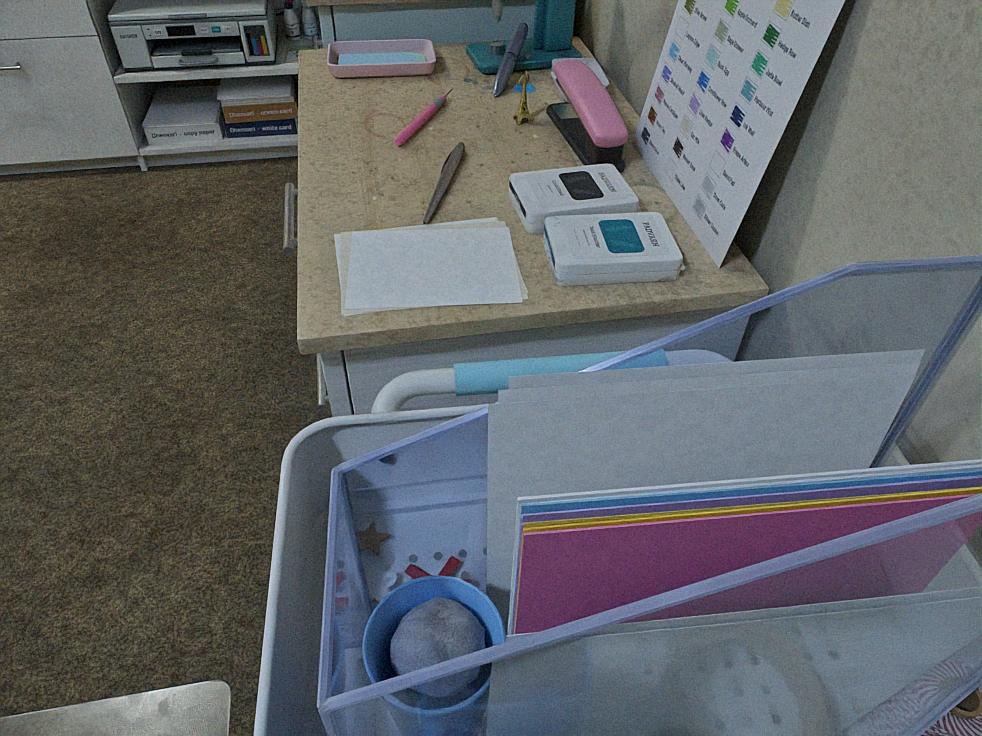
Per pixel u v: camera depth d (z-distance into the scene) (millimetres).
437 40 942
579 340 577
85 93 2034
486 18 934
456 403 600
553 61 829
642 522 245
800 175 530
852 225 480
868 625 245
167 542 1292
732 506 248
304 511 453
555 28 852
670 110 653
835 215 496
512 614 299
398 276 558
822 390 295
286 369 1617
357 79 829
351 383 561
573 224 580
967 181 384
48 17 1888
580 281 553
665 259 549
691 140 618
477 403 605
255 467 1417
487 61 845
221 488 1379
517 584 272
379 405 475
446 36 940
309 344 510
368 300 536
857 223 474
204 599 1214
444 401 595
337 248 585
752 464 320
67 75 1993
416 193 650
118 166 2253
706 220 595
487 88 819
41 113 2048
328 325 516
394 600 328
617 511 247
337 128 739
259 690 317
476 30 942
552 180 630
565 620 282
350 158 694
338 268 565
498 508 319
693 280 565
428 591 336
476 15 929
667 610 287
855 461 327
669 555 256
